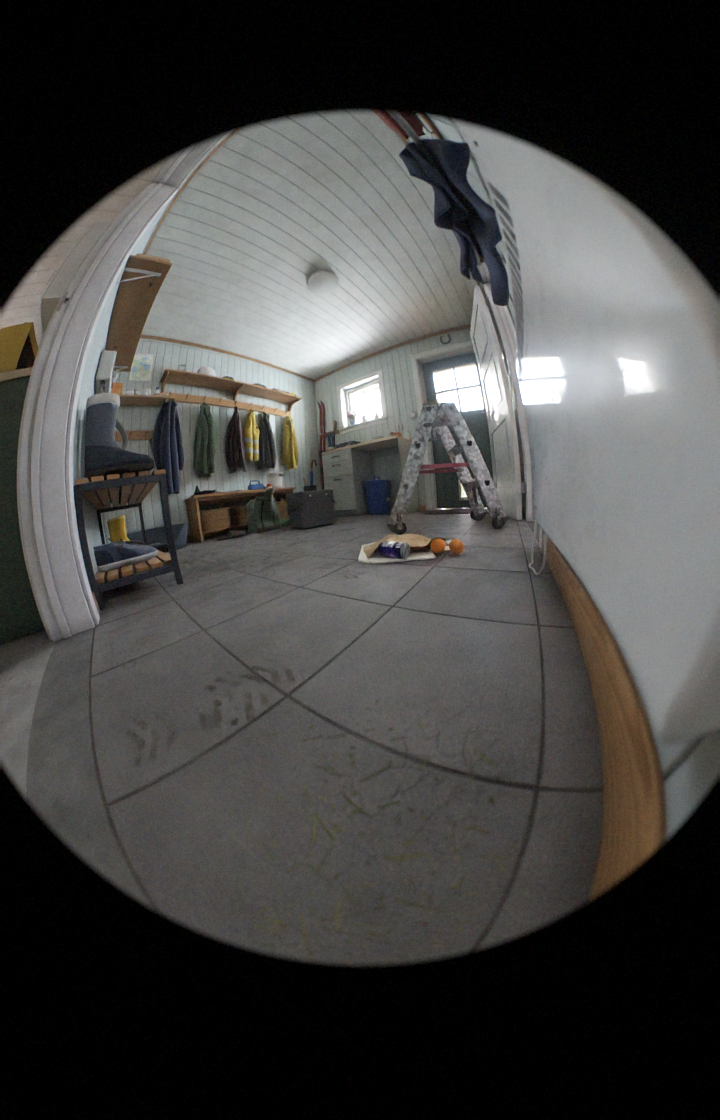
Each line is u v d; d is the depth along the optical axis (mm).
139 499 1117
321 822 105
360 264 1230
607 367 63
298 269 1208
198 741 171
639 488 61
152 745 143
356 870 62
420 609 481
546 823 63
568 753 117
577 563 159
